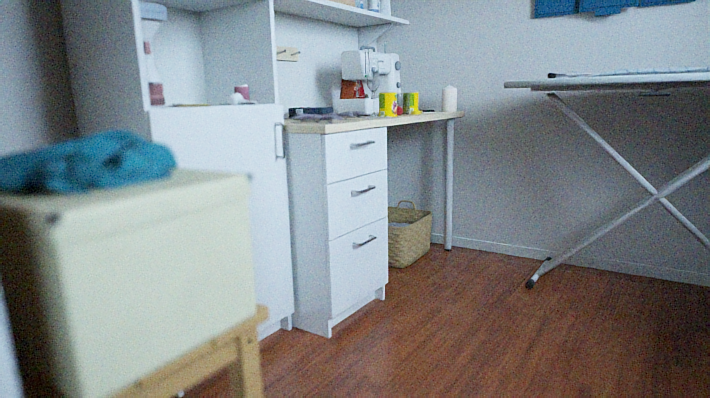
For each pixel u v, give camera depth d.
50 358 0.630
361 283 1.817
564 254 2.098
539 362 1.512
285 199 1.648
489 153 2.497
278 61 2.102
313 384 1.429
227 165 1.419
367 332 1.738
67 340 0.590
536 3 2.216
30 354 0.665
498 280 2.189
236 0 1.530
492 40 2.376
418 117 2.045
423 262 2.454
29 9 1.288
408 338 1.686
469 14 2.415
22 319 0.654
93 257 0.592
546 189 2.369
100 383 0.616
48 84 1.347
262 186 1.549
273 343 1.677
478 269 2.334
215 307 0.774
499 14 2.333
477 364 1.511
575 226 2.325
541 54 2.261
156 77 1.333
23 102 1.300
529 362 1.513
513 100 2.375
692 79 1.615
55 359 0.622
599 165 2.212
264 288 1.606
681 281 2.103
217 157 1.384
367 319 1.840
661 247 2.133
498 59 2.378
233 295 0.805
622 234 2.213
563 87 1.946
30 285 0.617
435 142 2.659
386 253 1.957
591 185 2.248
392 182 2.868
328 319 1.690
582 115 2.212
